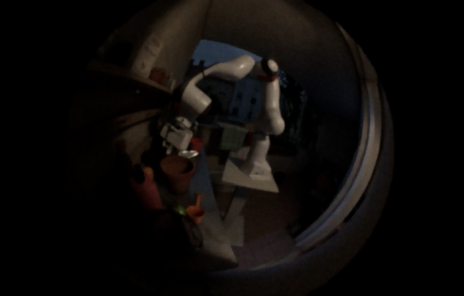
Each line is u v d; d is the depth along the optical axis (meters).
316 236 0.467
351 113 0.914
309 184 2.363
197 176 0.511
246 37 0.761
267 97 0.477
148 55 0.121
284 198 1.688
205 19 0.352
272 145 1.688
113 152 0.191
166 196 0.322
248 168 0.617
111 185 0.139
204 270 0.099
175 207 0.241
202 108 0.366
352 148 1.215
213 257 0.153
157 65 0.338
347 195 0.327
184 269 0.082
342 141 1.637
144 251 0.071
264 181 0.597
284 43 0.618
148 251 0.081
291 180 2.444
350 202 0.267
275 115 0.464
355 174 0.312
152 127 0.627
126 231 0.057
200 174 0.535
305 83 1.484
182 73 0.993
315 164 2.690
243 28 0.548
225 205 1.344
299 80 1.517
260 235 0.900
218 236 0.234
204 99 0.359
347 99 0.708
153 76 0.248
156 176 0.397
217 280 0.092
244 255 0.609
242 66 0.340
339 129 1.740
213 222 0.286
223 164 1.795
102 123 0.092
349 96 0.577
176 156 0.399
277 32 0.442
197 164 0.619
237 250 0.674
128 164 0.196
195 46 0.857
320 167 2.437
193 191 0.405
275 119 0.454
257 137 0.583
